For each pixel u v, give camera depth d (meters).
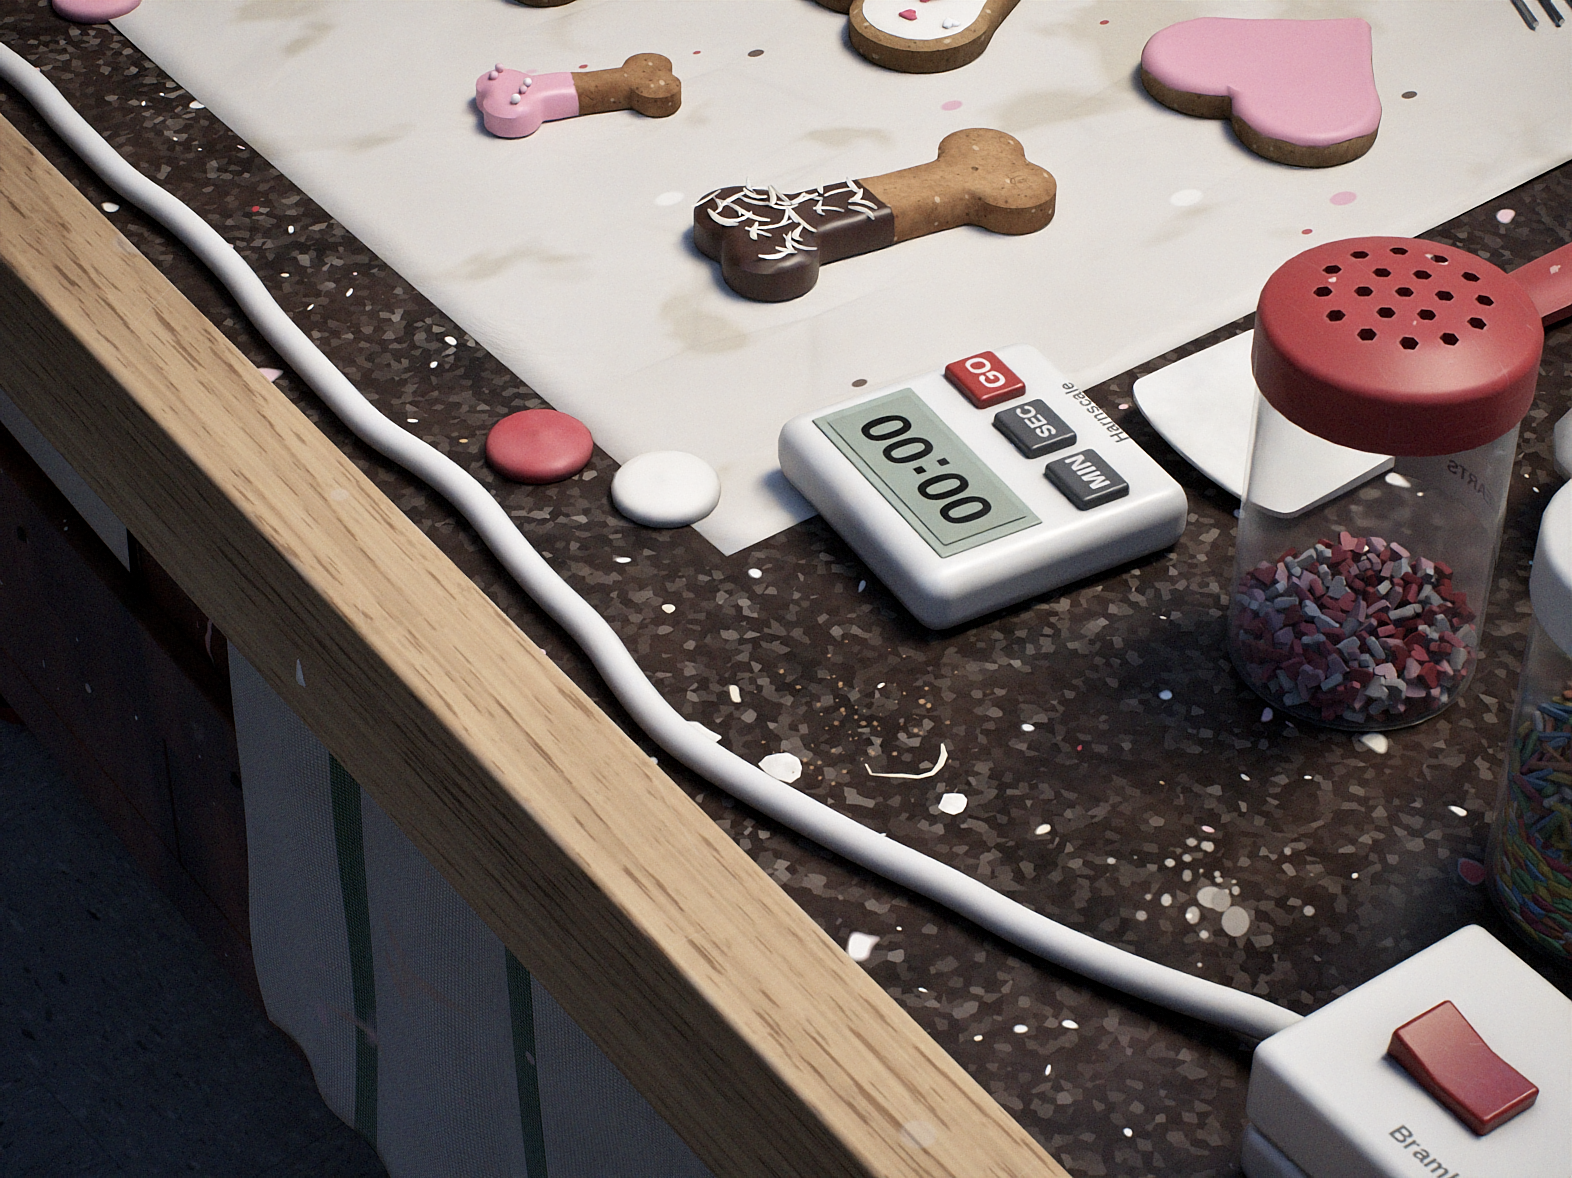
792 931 0.681
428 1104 1.114
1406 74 0.942
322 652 0.771
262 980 1.225
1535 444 0.816
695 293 0.858
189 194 0.889
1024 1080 0.660
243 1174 1.768
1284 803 0.720
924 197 0.875
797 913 0.685
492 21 0.957
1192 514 0.794
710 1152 0.693
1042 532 0.761
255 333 0.843
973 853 0.707
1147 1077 0.661
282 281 0.860
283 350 0.829
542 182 0.895
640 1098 0.984
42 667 1.630
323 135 0.911
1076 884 0.701
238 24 0.953
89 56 0.940
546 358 0.836
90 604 1.491
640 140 0.911
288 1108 1.803
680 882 0.691
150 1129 1.790
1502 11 0.968
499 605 0.766
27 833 1.957
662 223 0.882
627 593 0.769
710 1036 0.672
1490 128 0.921
